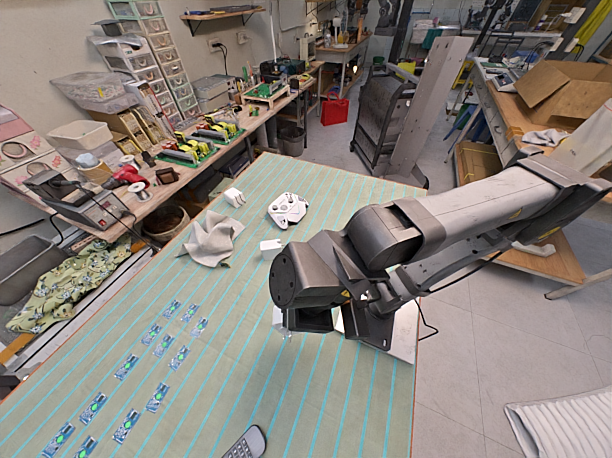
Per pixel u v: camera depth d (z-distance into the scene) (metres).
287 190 0.861
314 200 0.819
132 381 0.447
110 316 0.536
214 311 0.542
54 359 0.475
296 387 0.437
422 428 0.940
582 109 1.049
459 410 0.979
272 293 0.224
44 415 0.412
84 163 0.853
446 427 0.942
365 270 0.221
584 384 1.038
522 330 1.203
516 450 0.893
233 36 1.792
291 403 0.420
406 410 0.412
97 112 1.025
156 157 1.091
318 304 0.217
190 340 0.498
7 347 0.663
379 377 0.447
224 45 1.735
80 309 0.746
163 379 0.448
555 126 1.171
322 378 0.447
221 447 0.381
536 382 1.045
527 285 1.381
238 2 1.736
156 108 1.119
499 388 1.031
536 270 1.196
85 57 1.022
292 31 2.582
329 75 3.484
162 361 0.470
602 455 0.810
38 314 0.683
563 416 0.889
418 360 1.111
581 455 0.810
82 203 0.704
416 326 0.498
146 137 1.121
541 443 0.825
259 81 1.972
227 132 1.236
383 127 1.733
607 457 0.806
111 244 0.923
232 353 0.479
